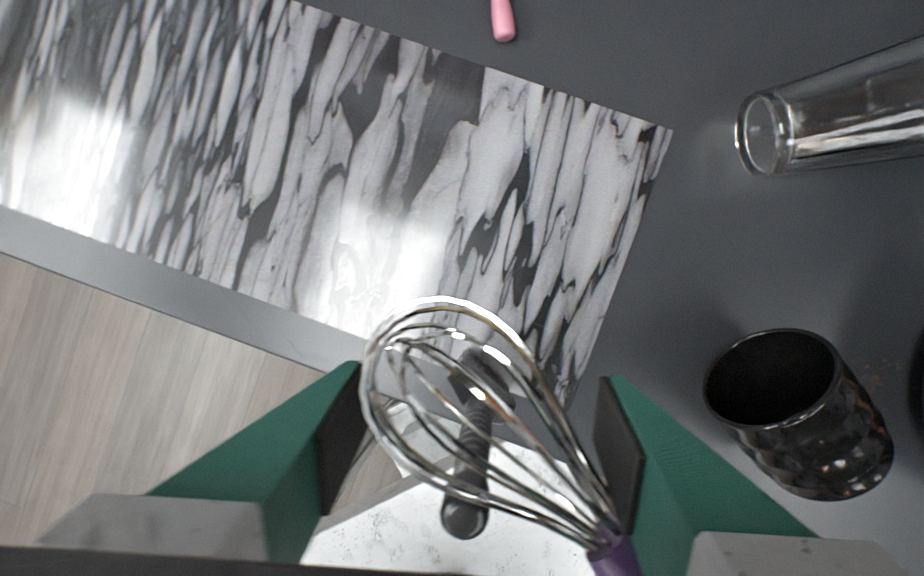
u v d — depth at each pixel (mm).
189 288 342
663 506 78
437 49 328
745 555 60
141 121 338
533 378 330
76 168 342
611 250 325
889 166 315
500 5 310
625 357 328
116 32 337
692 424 327
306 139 333
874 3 312
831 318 320
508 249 328
